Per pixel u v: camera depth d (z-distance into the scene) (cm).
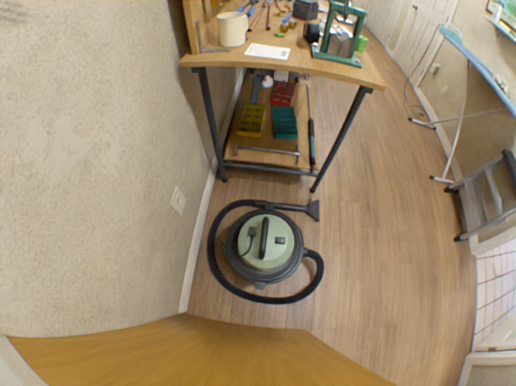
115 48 26.6
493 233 70.1
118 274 37.8
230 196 110.8
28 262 14.9
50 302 17.6
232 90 134.0
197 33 44.0
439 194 111.6
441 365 55.5
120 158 37.0
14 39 6.6
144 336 36.8
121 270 39.1
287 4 82.7
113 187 35.8
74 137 23.6
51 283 18.8
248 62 46.8
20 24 6.1
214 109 100.1
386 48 220.2
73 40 16.7
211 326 67.0
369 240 98.9
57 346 14.1
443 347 62.0
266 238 63.5
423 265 89.9
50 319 16.5
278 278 71.0
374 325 77.5
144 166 46.9
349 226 102.8
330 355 41.0
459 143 112.8
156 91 45.5
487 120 76.5
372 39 240.7
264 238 63.1
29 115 14.0
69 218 24.2
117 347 25.2
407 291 84.0
